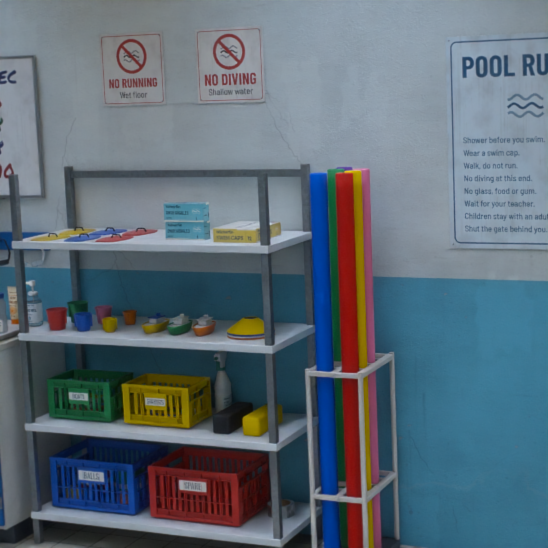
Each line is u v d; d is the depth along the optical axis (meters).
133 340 5.270
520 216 5.023
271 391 5.063
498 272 5.096
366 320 5.120
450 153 5.095
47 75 5.769
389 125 5.181
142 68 5.572
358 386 4.962
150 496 5.438
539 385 5.098
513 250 5.059
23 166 5.870
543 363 5.079
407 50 5.107
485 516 5.267
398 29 5.109
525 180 4.995
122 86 5.623
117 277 5.781
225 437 5.207
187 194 5.583
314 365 5.424
